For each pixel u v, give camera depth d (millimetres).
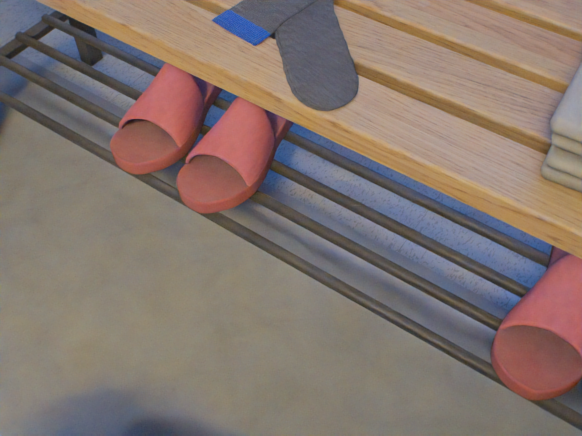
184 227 1115
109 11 725
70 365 967
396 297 1026
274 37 715
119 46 1406
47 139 1244
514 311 791
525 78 668
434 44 683
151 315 1014
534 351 781
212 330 997
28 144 1237
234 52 680
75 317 1015
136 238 1103
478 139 600
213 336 991
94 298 1034
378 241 1091
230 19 706
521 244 902
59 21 1219
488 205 574
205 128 1047
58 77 1350
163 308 1021
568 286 773
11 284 1052
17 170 1198
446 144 597
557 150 549
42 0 775
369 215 940
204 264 1069
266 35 689
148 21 713
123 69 1361
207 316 1012
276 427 906
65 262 1076
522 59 666
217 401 930
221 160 974
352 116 621
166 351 978
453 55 671
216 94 1078
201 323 1005
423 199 954
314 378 948
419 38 689
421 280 870
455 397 928
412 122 615
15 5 1500
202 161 973
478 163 583
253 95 663
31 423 916
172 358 971
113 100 1306
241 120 944
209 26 706
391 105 629
